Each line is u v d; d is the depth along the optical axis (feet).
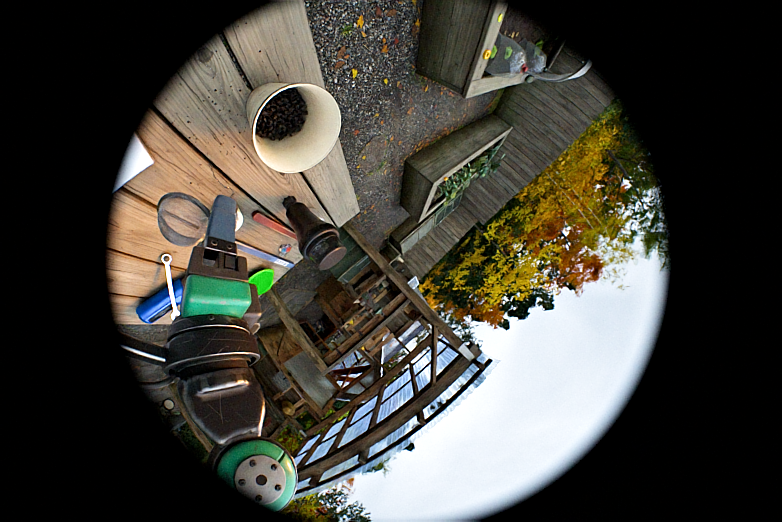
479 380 3.993
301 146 0.604
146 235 0.396
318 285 10.642
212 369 0.171
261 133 0.497
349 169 4.822
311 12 1.070
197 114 0.322
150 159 0.262
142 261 0.423
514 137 8.103
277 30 0.273
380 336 10.245
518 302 47.594
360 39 1.858
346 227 5.666
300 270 7.420
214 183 0.570
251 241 1.020
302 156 0.595
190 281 0.180
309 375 8.935
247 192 0.759
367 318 11.326
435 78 2.972
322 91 0.389
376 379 10.164
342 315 10.603
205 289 0.196
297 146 0.602
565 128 5.326
